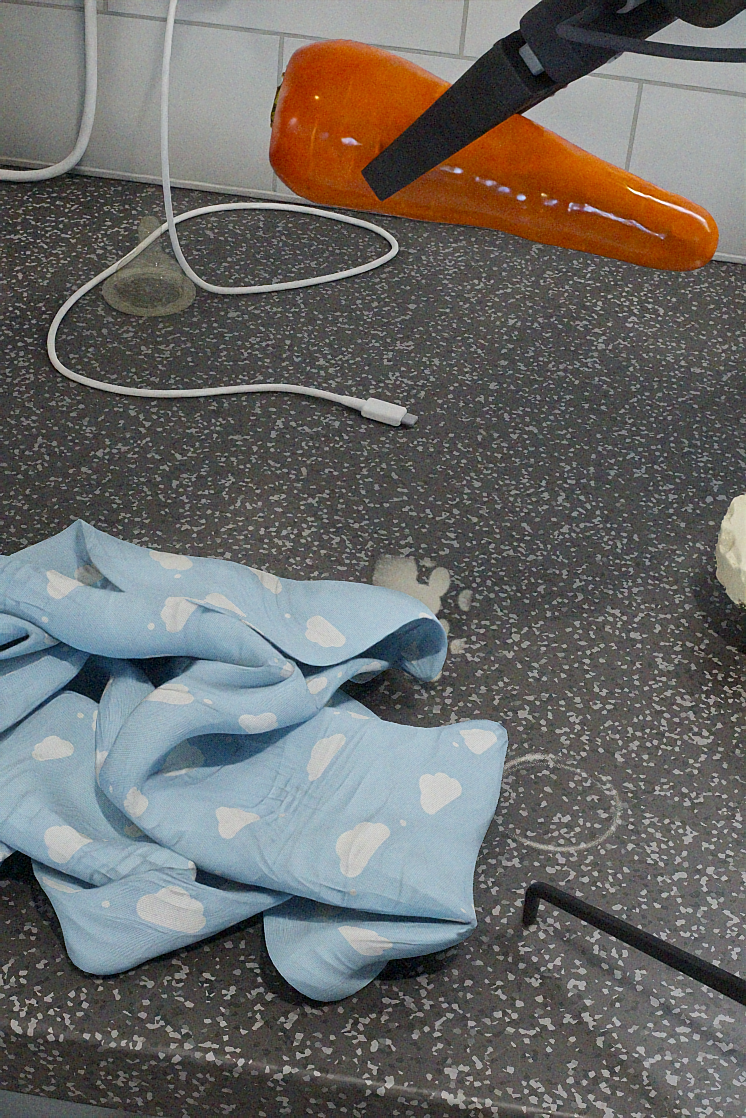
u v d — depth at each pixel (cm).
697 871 71.0
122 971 64.7
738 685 79.7
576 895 69.6
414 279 105.0
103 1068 63.6
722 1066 63.9
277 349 98.1
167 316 99.9
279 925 66.4
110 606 68.8
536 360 99.2
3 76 109.1
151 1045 62.9
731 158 105.9
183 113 108.9
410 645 78.0
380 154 68.3
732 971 67.3
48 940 66.0
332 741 69.1
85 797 68.2
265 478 88.9
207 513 86.4
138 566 74.7
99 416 92.0
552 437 93.6
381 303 102.7
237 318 100.3
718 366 100.2
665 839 72.2
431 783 68.3
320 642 73.5
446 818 68.0
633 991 66.2
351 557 84.7
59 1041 63.1
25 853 66.0
